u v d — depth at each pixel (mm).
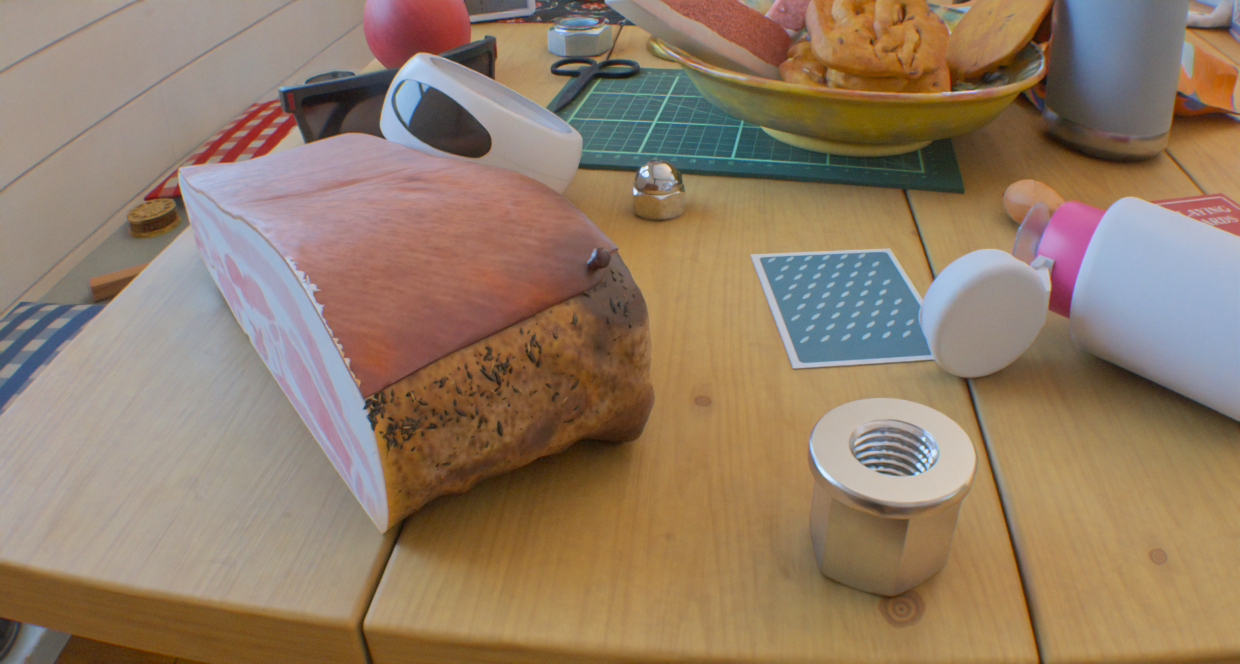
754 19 504
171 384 351
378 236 283
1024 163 504
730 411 325
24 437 323
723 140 531
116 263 1153
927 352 349
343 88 514
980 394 326
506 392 265
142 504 292
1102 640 228
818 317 373
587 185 492
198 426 327
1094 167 499
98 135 1303
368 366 250
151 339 379
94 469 307
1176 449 292
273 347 333
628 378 284
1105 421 308
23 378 838
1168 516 265
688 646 240
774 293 390
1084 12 474
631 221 454
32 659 618
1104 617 235
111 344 377
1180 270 291
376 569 268
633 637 244
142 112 1413
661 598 255
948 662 230
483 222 289
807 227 442
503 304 267
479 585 262
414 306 264
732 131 543
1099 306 311
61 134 1216
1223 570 243
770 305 382
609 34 702
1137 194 468
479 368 260
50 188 1201
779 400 329
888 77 467
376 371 249
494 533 279
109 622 270
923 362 345
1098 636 230
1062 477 285
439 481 266
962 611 243
